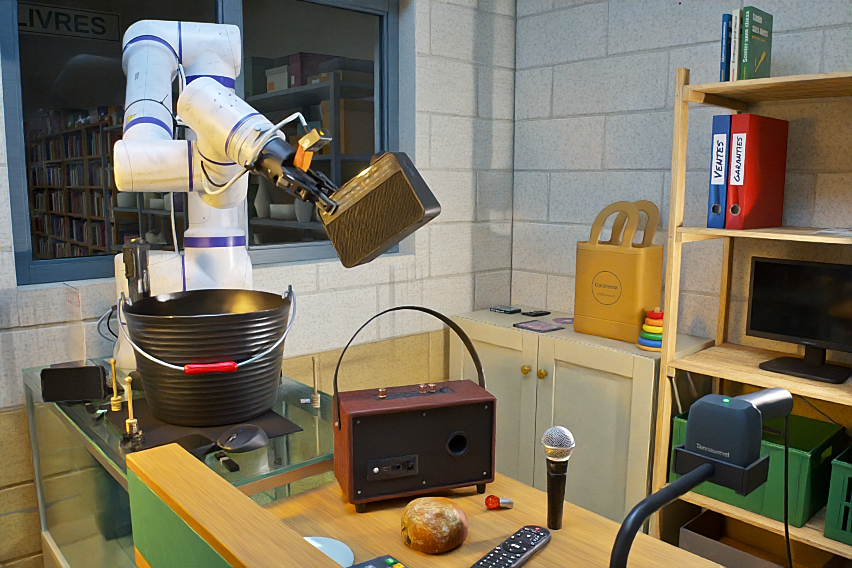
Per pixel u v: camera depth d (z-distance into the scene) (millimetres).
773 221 2007
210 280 1736
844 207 1959
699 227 1956
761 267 1967
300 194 1193
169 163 1268
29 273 1807
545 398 2376
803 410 2104
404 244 2635
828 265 1826
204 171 1275
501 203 2880
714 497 1986
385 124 2557
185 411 1292
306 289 2292
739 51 1866
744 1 2110
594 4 2524
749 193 1872
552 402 2355
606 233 2591
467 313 2753
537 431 2419
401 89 2557
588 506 2290
